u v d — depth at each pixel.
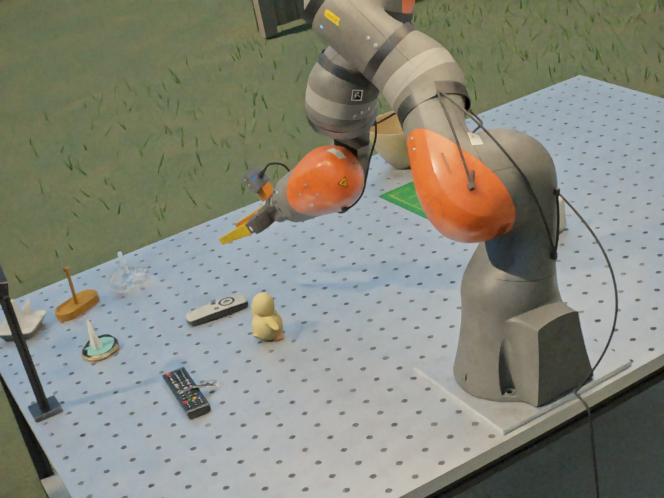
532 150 1.839
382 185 2.926
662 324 2.080
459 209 1.795
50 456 2.082
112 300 2.630
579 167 2.789
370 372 2.136
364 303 2.382
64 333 2.526
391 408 2.015
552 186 1.869
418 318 2.282
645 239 2.389
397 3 1.983
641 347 2.027
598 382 1.952
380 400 2.044
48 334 2.536
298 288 2.502
